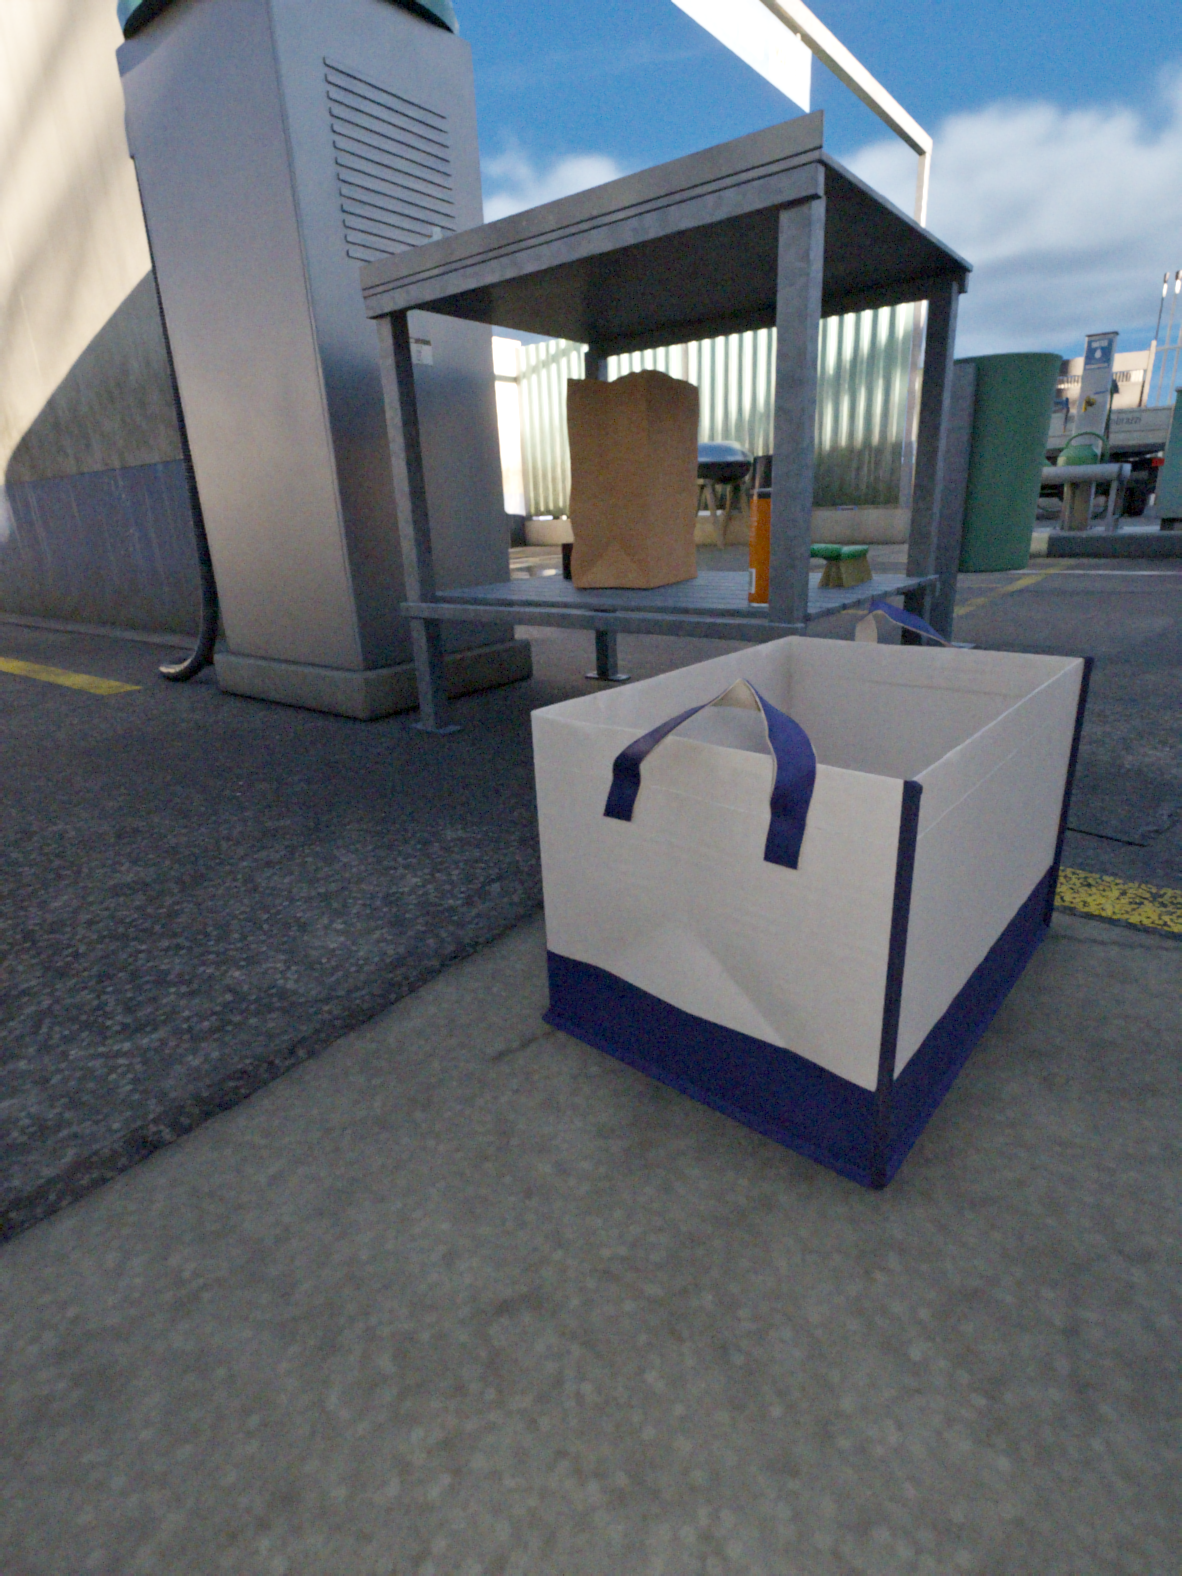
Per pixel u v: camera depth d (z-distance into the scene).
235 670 1.921
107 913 0.879
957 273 1.322
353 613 1.625
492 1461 0.355
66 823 1.155
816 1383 0.381
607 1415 0.371
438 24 1.548
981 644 2.218
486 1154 0.525
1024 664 0.718
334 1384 0.389
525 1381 0.387
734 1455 0.353
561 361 8.835
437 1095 0.580
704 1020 0.546
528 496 9.659
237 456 1.718
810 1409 0.370
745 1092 0.541
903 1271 0.434
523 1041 0.635
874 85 5.363
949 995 0.546
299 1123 0.558
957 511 2.045
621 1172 0.506
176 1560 0.325
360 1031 0.656
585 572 1.483
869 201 0.991
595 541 1.454
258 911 0.870
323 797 1.220
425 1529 0.332
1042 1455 0.349
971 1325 0.404
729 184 0.929
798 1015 0.494
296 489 1.625
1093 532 4.877
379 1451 0.360
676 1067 0.577
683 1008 0.556
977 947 0.586
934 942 0.492
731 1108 0.549
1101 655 2.027
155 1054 0.641
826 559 1.327
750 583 1.135
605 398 1.379
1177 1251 0.439
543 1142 0.533
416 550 1.447
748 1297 0.423
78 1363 0.403
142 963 0.775
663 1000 0.568
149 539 3.096
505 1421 0.370
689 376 7.978
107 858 1.026
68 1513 0.342
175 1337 0.414
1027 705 0.564
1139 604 2.883
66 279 2.926
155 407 2.801
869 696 0.819
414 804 1.174
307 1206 0.490
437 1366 0.395
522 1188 0.497
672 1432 0.363
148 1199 0.500
